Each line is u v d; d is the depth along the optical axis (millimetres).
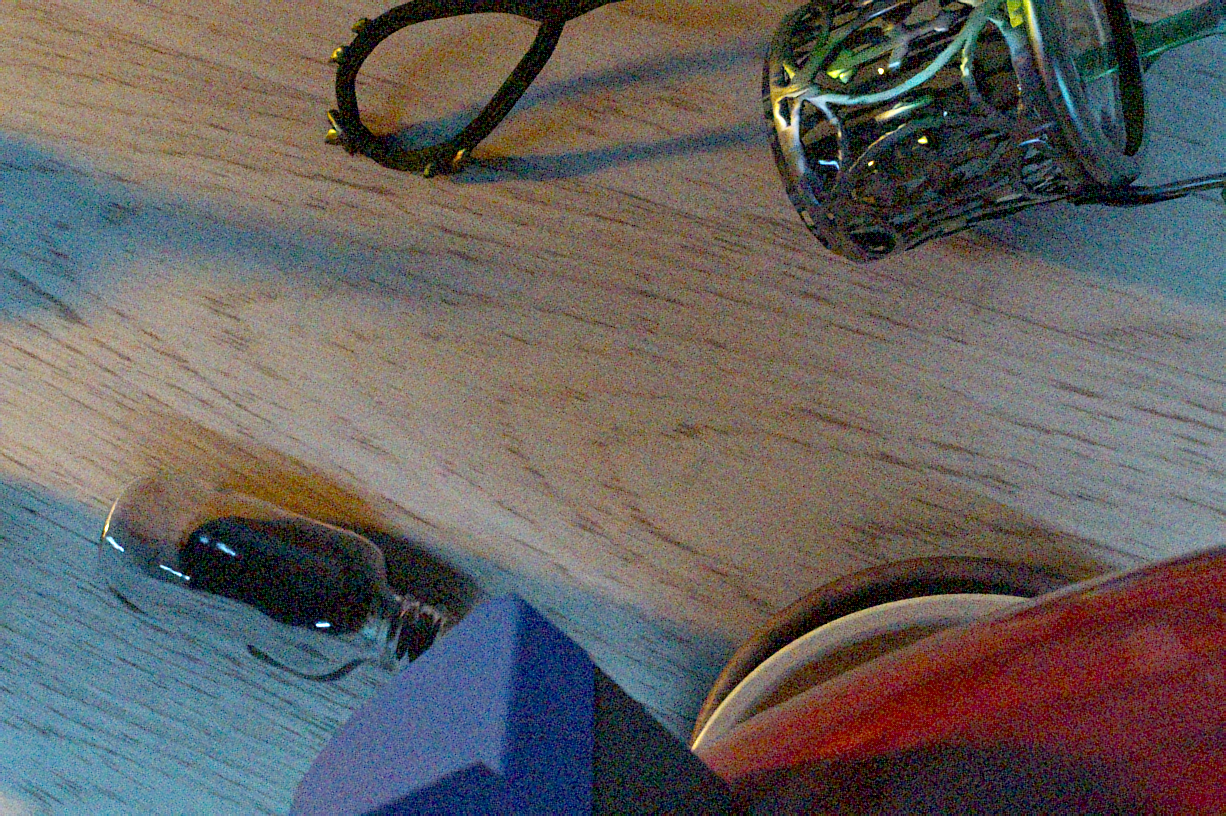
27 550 402
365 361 356
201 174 376
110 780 391
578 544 333
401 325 352
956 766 58
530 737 55
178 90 379
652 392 325
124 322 387
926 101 246
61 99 395
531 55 311
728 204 317
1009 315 293
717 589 320
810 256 310
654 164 325
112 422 389
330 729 362
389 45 352
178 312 380
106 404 390
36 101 399
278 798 369
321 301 361
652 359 325
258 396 370
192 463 379
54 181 397
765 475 315
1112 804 53
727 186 318
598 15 330
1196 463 279
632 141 327
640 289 326
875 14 252
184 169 378
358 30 331
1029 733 57
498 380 341
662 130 324
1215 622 57
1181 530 281
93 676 393
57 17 396
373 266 355
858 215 266
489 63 341
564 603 335
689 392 322
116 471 389
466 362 345
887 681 67
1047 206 290
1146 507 283
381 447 355
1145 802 52
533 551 338
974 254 296
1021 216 292
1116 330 285
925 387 300
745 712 225
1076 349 288
